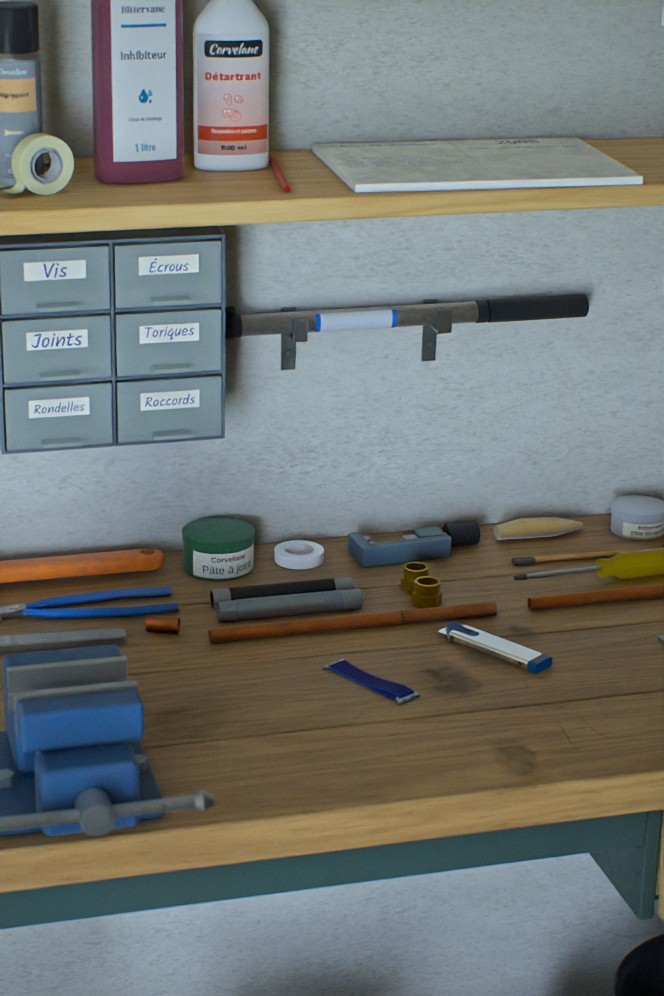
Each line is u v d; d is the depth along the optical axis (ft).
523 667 6.577
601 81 7.280
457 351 7.496
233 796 5.781
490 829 5.879
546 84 7.229
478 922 8.413
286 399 7.383
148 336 6.716
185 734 6.126
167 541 7.453
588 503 7.864
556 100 7.260
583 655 6.692
